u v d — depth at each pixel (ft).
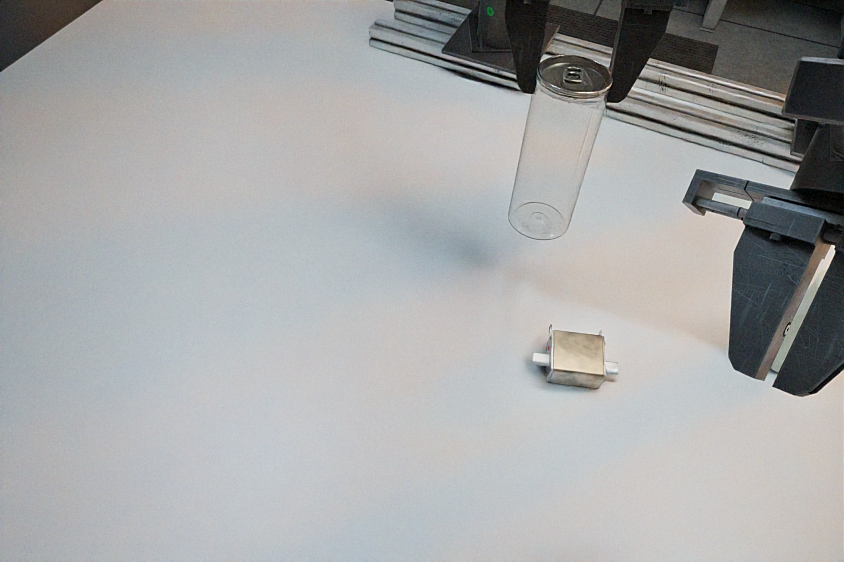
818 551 1.620
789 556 1.612
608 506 1.682
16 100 2.653
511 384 1.893
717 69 6.648
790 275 0.973
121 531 1.633
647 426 1.818
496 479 1.723
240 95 2.686
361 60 2.841
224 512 1.664
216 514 1.661
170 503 1.676
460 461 1.751
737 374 1.920
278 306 2.051
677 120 2.488
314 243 2.209
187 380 1.891
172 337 1.978
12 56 2.794
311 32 2.966
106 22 2.999
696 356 1.955
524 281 2.120
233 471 1.729
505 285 2.109
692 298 2.085
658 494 1.703
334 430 1.802
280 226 2.254
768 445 1.787
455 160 2.463
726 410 1.849
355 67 2.810
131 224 2.253
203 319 2.019
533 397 1.868
